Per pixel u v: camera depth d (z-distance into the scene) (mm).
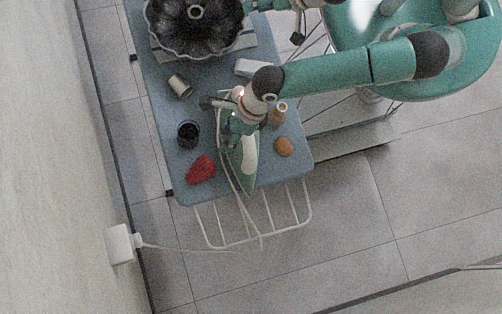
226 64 1448
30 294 457
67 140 941
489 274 1925
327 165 2350
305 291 2212
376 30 1448
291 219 2273
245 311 2160
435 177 2411
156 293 2127
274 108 1370
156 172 2236
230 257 2200
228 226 2228
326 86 974
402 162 2404
